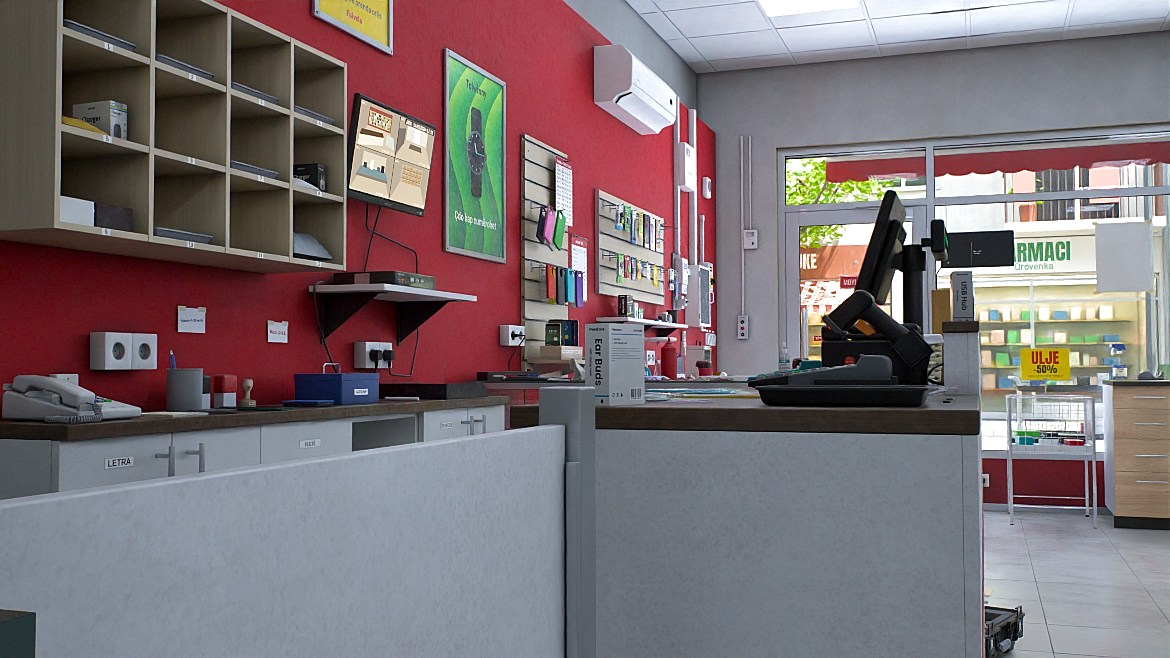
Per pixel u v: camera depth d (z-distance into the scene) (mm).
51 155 2061
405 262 3824
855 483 1357
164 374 2689
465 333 4260
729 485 1408
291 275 3191
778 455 1389
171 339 2714
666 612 1430
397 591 857
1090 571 5427
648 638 1436
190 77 2416
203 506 646
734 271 8272
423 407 3295
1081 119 7520
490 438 1023
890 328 2109
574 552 1191
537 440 1131
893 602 1337
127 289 2577
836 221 8106
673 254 7114
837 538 1362
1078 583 5131
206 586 647
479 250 4375
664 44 7566
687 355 7084
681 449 1430
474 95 4354
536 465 1127
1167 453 6726
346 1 3480
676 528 1429
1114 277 7507
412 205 3686
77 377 2397
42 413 2130
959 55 7795
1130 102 7424
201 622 643
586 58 5627
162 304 2686
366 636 813
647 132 6461
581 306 5165
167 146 2581
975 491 1311
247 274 3000
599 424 1468
